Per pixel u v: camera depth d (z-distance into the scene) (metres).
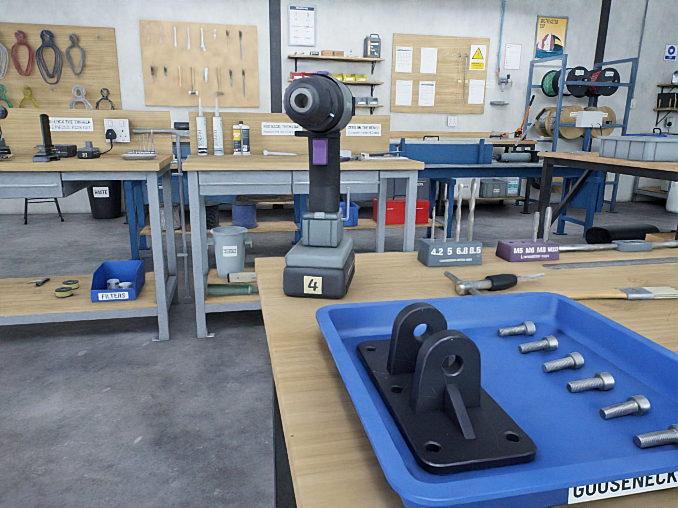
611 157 2.854
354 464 0.300
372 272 0.682
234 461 1.663
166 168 2.732
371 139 3.101
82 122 2.740
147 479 1.574
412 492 0.236
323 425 0.338
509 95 6.704
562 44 6.677
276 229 4.183
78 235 4.806
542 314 0.514
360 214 6.120
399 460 0.258
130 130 2.802
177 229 4.098
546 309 0.514
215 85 5.892
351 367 0.355
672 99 6.928
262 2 5.793
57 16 5.406
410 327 0.377
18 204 5.783
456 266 0.717
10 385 2.111
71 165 2.236
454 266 0.717
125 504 1.471
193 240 2.466
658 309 0.561
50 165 2.218
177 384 2.140
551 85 6.416
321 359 0.431
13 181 2.235
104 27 5.508
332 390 0.382
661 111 7.249
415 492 0.236
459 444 0.302
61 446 1.725
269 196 6.100
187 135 5.469
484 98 6.622
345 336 0.467
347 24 6.048
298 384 0.390
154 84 5.753
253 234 4.963
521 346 0.438
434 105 6.504
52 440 1.757
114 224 5.326
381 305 0.477
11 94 5.481
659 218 6.166
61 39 5.451
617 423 0.338
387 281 0.645
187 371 2.251
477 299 0.498
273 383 0.742
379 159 2.733
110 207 5.588
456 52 6.392
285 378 0.399
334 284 0.566
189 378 2.191
